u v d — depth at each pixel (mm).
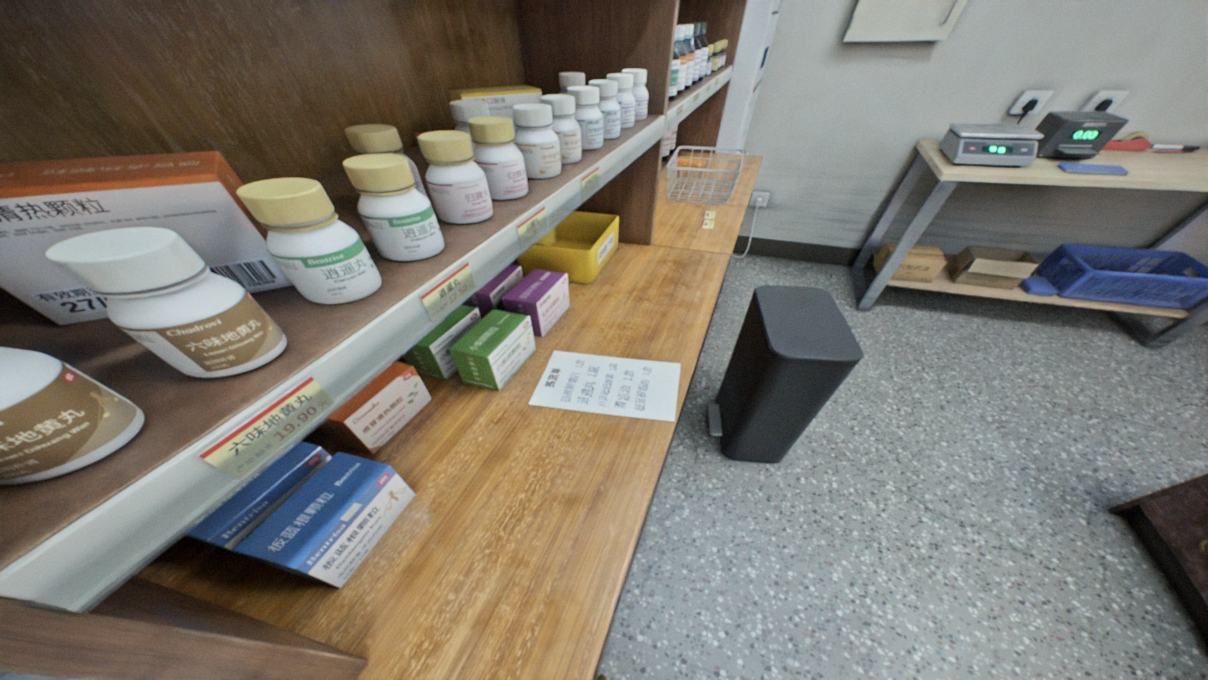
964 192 2092
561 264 814
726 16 1312
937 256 1967
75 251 169
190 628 208
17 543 151
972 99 1835
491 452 521
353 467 414
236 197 246
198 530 366
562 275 715
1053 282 1972
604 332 715
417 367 618
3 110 280
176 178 225
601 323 736
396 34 516
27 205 211
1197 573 1073
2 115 280
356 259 257
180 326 188
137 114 333
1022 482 1382
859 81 1885
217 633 220
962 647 1032
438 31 572
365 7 474
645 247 972
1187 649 1040
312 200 228
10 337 242
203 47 359
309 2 423
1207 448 1498
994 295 1942
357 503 384
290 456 424
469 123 372
